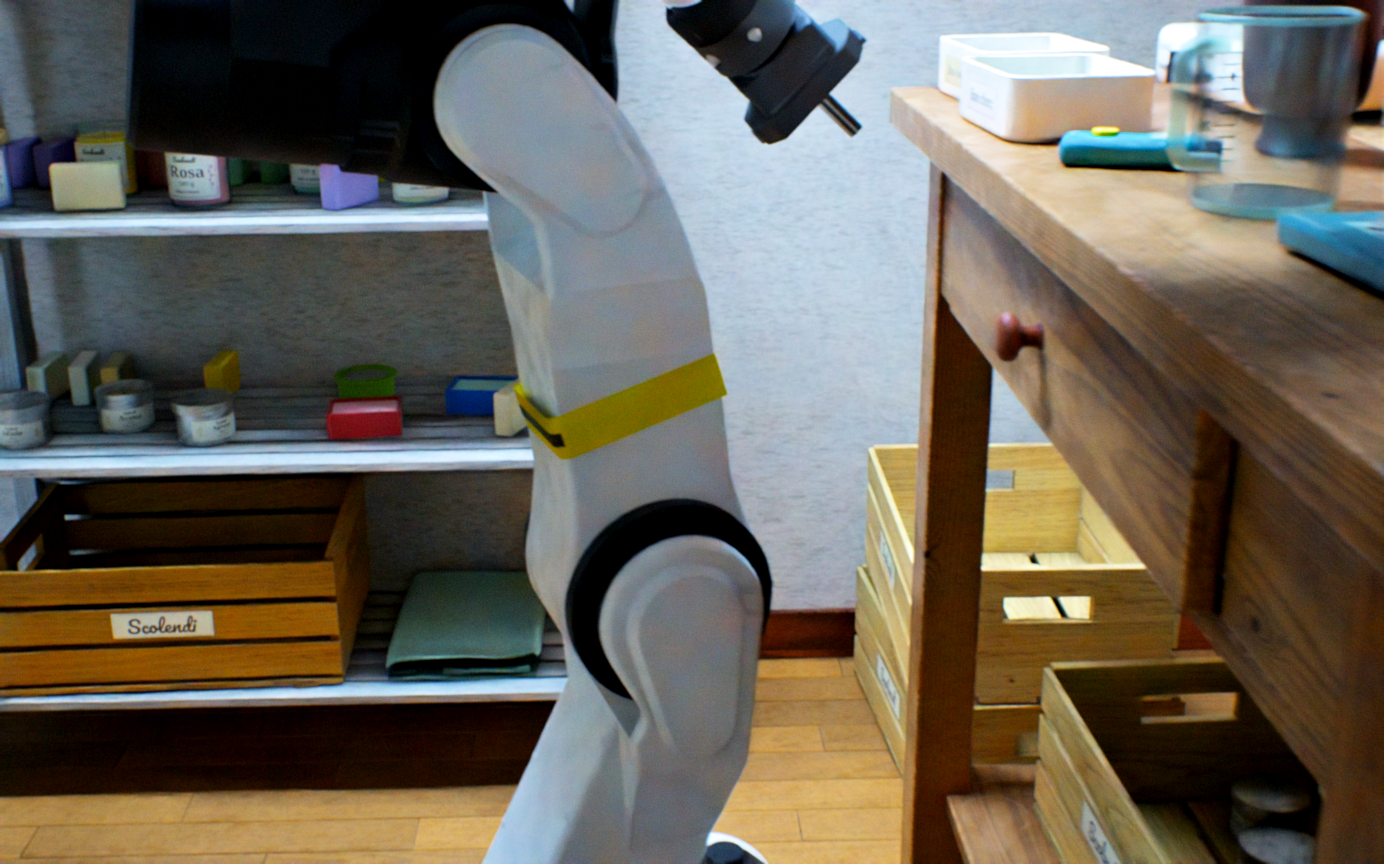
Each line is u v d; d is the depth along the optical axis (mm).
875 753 2077
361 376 2085
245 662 1954
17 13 2034
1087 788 1484
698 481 1058
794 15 1369
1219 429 775
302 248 2137
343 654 1978
